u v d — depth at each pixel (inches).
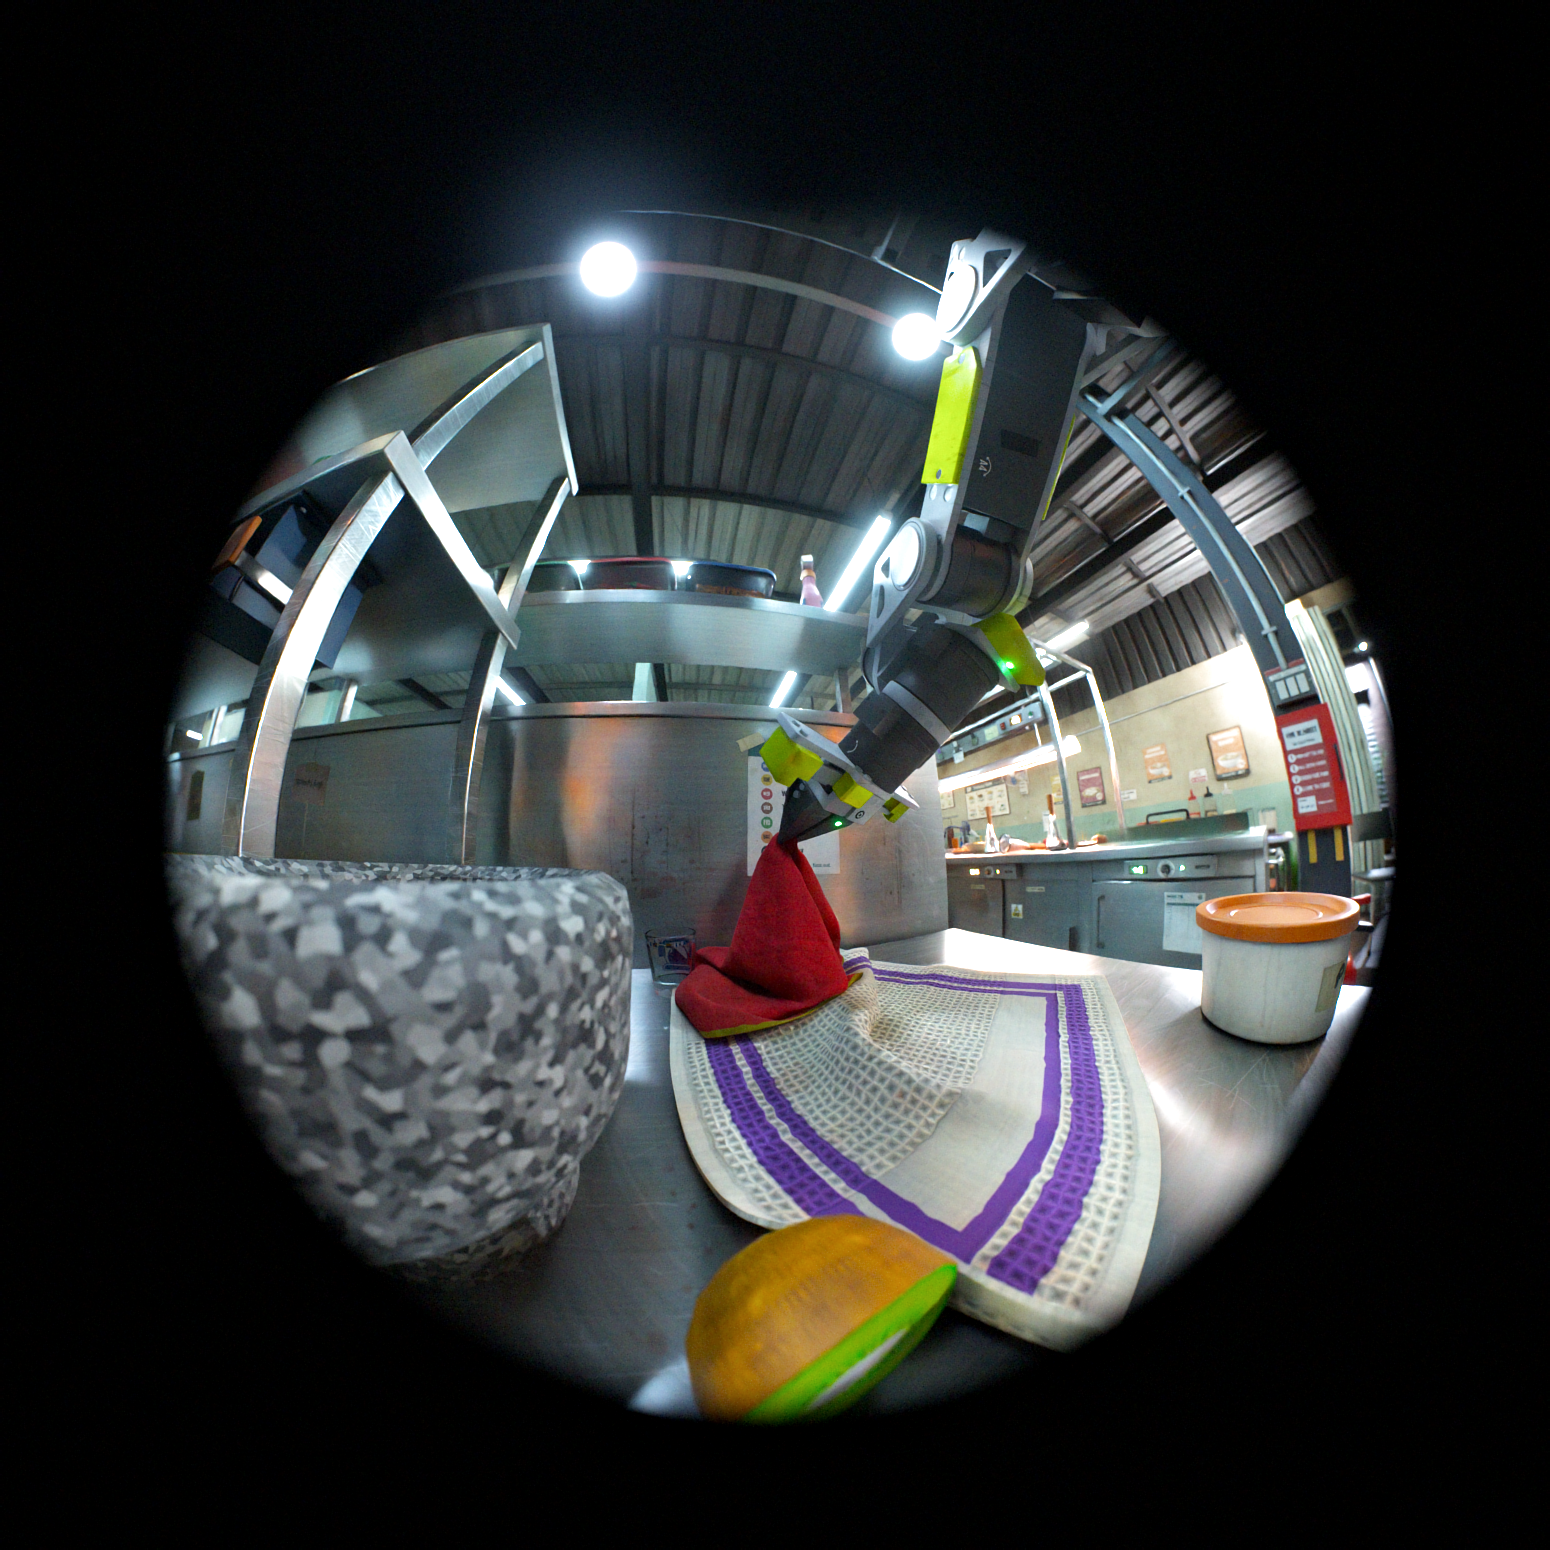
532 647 20.19
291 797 8.47
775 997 8.96
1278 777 46.67
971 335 2.19
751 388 42.62
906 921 17.14
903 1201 2.54
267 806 2.46
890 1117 4.09
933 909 17.69
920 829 18.18
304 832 8.74
